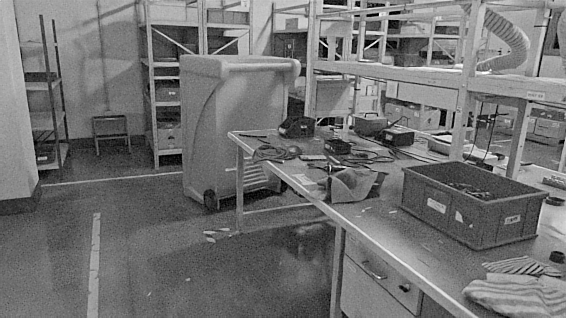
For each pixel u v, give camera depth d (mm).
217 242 2902
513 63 2016
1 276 2415
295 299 2280
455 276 1119
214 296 2285
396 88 2063
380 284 1381
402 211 1552
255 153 2312
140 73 5316
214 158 3260
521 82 1467
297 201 3705
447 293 1040
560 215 1563
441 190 1378
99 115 5248
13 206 3231
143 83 5345
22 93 3304
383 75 2171
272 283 2425
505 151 5783
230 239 2952
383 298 1372
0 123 3056
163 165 4654
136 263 2598
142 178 4196
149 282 2398
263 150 2378
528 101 1848
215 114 3139
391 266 1316
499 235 1291
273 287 2386
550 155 5636
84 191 3792
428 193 1437
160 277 2452
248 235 3021
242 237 2987
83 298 2233
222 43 4884
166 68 5431
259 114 3444
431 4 1821
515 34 1846
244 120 3356
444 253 1243
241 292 2329
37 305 2164
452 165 1648
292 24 5385
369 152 2406
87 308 2151
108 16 4993
